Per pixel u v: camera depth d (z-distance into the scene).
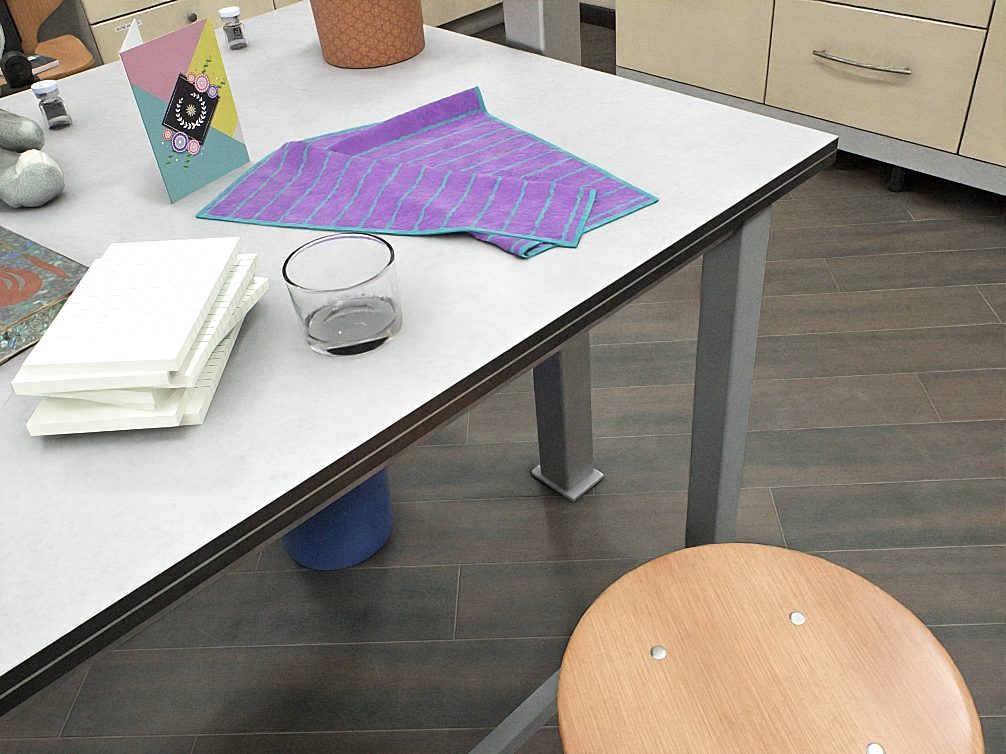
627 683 0.754
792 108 2.467
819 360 1.877
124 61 0.803
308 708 1.343
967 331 1.911
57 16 2.796
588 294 0.704
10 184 0.879
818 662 0.755
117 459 0.598
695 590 0.821
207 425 0.618
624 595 0.822
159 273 0.658
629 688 0.750
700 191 0.820
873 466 1.630
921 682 0.732
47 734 1.346
